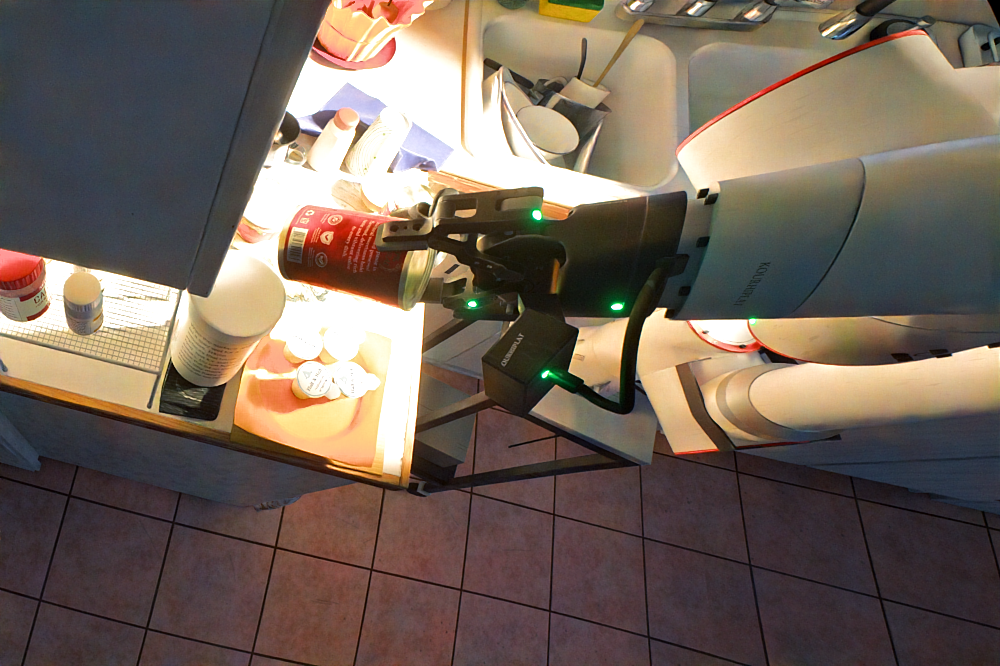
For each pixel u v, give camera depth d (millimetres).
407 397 717
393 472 688
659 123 881
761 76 940
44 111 229
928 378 493
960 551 1569
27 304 526
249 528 1558
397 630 1478
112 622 1482
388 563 1532
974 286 202
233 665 1452
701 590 1517
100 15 173
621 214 258
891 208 205
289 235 403
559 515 1577
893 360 287
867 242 208
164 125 220
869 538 1574
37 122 237
